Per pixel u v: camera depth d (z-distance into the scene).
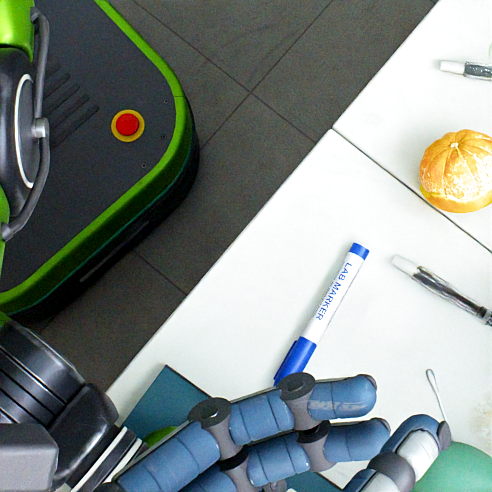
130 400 0.867
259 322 0.889
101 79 1.615
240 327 0.887
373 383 0.420
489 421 0.872
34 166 0.653
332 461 0.427
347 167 0.930
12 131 0.614
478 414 0.874
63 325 1.761
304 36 1.921
